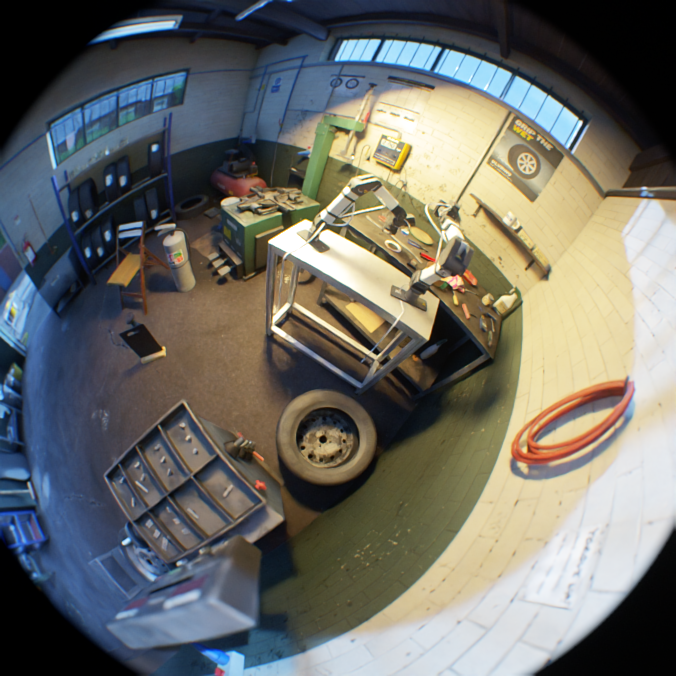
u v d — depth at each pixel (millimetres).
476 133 584
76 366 832
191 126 1088
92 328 1096
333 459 1285
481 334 1058
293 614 204
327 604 249
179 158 1460
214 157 1937
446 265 629
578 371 305
